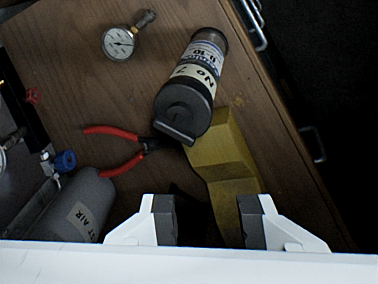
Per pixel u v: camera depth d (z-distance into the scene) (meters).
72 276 0.101
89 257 0.107
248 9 0.649
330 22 1.245
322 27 1.259
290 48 1.319
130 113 0.644
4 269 0.107
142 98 0.627
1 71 0.610
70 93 0.697
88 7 0.642
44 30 0.697
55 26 0.683
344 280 0.086
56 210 0.593
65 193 0.636
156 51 0.598
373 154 1.261
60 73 0.699
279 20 1.318
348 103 1.267
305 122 0.936
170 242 0.139
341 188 0.950
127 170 0.671
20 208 0.613
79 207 0.602
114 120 0.663
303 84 1.322
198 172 0.549
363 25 1.203
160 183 0.643
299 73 1.321
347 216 0.791
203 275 0.094
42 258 0.110
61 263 0.107
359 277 0.087
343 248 0.522
